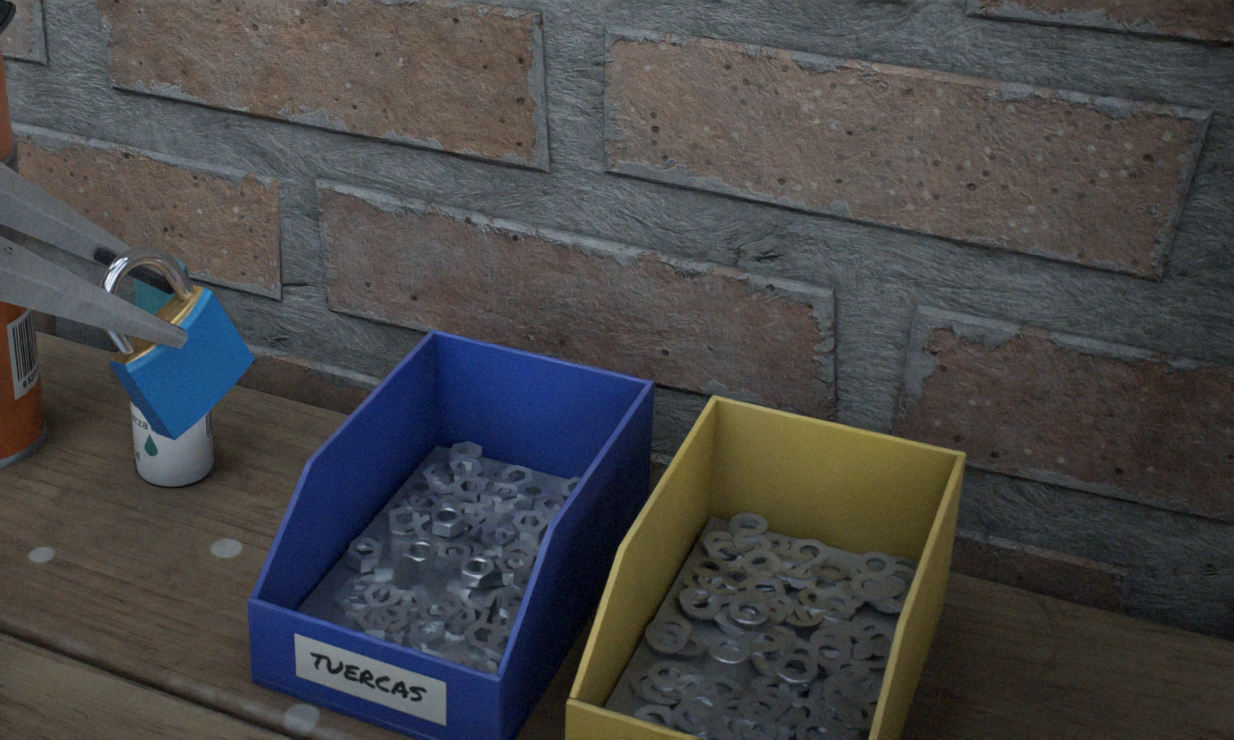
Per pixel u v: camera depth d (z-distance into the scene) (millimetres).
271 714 667
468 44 778
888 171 708
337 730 657
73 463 825
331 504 717
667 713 632
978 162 689
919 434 741
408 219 822
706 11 725
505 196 800
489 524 750
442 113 796
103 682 683
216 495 800
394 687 647
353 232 839
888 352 739
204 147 870
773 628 674
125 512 788
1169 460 694
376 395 741
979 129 684
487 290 816
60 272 570
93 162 903
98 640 707
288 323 884
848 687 641
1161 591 718
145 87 869
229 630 712
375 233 834
